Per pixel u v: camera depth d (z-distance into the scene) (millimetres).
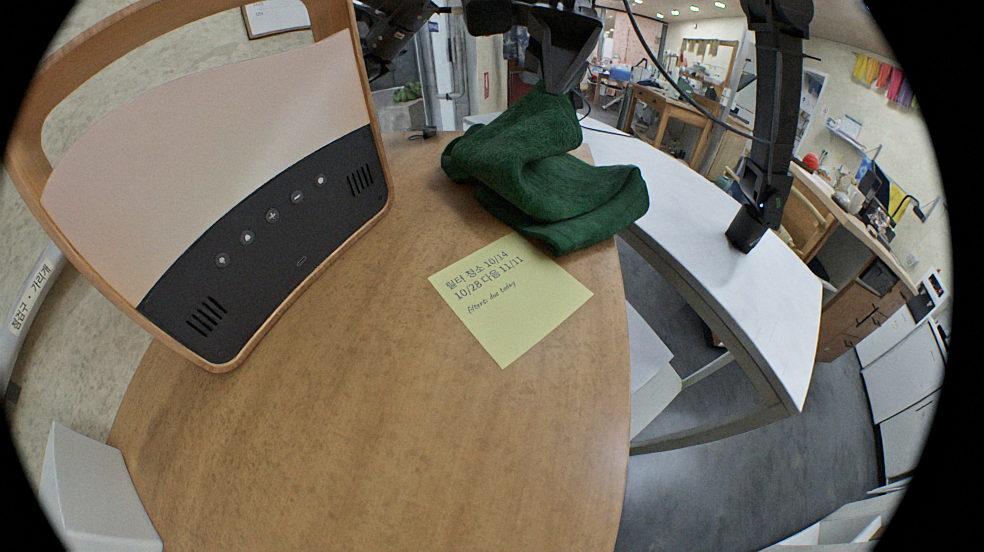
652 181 383
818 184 303
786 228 455
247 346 124
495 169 159
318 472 87
